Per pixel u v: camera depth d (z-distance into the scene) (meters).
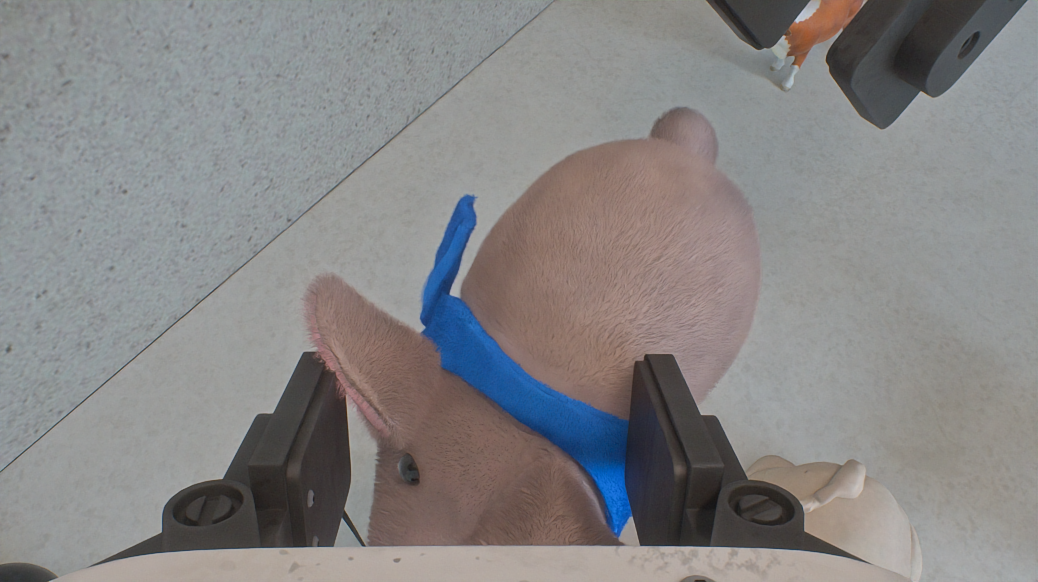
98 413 0.545
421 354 0.164
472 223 0.187
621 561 0.081
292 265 0.611
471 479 0.174
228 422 0.540
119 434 0.536
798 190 0.645
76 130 0.439
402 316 0.584
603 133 0.682
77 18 0.406
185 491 0.113
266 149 0.566
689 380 0.167
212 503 0.113
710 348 0.167
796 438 0.528
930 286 0.592
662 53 0.737
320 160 0.621
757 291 0.186
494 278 0.171
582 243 0.162
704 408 0.541
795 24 0.650
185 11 0.455
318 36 0.550
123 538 0.498
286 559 0.080
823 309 0.583
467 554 0.081
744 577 0.080
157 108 0.474
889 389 0.547
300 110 0.574
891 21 0.134
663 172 0.173
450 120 0.693
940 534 0.492
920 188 0.644
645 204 0.166
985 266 0.601
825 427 0.532
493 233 0.182
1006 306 0.582
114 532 0.500
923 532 0.493
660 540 0.129
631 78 0.719
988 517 0.498
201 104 0.499
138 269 0.528
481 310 0.171
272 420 0.127
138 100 0.461
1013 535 0.491
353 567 0.079
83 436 0.536
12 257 0.448
